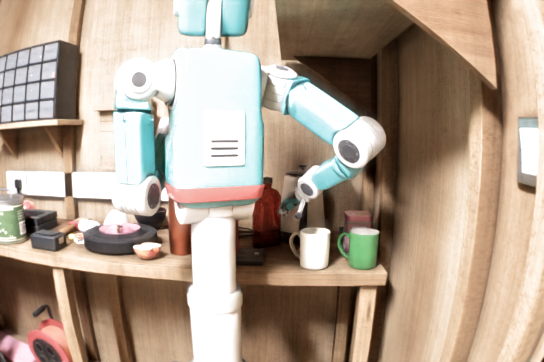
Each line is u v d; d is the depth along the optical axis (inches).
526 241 16.83
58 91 50.78
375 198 55.23
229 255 30.96
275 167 57.90
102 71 57.36
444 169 29.64
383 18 30.85
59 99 51.32
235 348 31.77
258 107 29.65
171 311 61.33
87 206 59.97
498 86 19.64
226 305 30.55
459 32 17.38
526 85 16.66
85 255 41.68
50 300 62.57
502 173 20.08
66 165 57.79
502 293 18.80
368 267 39.75
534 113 16.11
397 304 41.02
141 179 28.83
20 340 60.28
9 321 64.29
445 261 28.50
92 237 42.92
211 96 27.95
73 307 42.89
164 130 34.93
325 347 60.89
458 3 17.18
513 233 18.40
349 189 57.78
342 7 28.74
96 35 56.72
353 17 31.36
